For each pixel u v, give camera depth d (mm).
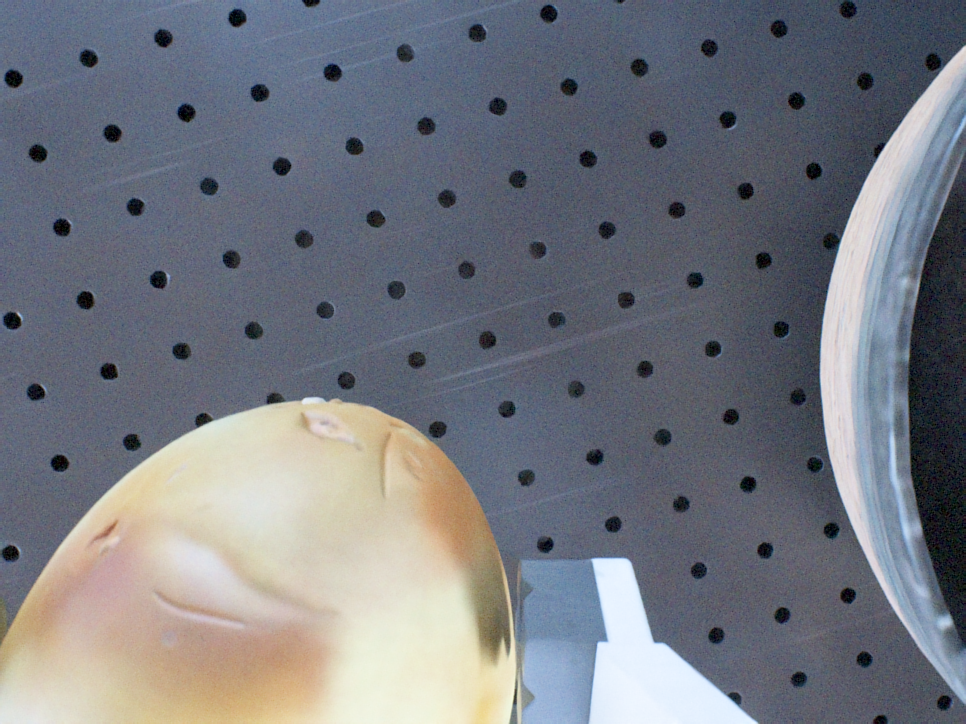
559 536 273
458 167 262
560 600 93
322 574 87
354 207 261
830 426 200
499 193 263
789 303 271
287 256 261
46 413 260
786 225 270
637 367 282
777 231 270
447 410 267
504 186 263
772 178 268
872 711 283
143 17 253
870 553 189
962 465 271
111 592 87
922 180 161
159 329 260
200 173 258
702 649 278
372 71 259
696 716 77
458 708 94
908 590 169
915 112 187
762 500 276
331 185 260
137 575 87
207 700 81
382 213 267
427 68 259
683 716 77
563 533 273
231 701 81
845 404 183
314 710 83
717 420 273
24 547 263
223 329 262
